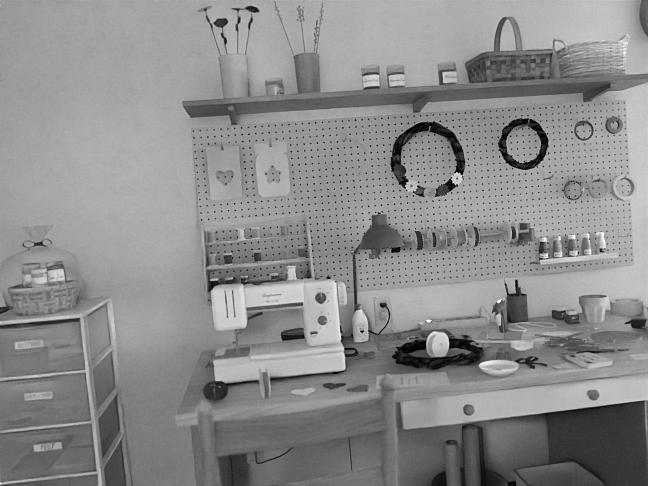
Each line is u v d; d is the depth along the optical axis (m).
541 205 2.457
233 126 2.312
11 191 2.265
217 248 2.332
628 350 1.887
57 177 2.279
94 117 2.280
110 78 2.278
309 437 1.143
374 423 1.181
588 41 2.233
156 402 2.366
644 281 2.548
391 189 2.389
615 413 1.976
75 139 2.278
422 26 2.389
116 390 2.278
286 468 2.435
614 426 1.988
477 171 2.421
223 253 2.336
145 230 2.324
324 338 1.910
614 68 2.248
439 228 2.418
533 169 2.445
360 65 2.373
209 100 2.077
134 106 2.293
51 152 2.272
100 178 2.296
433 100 2.366
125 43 2.276
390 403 1.175
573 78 2.206
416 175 2.396
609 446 2.028
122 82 2.284
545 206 2.459
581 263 2.489
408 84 2.396
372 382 1.775
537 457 2.544
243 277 2.223
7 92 2.243
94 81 2.273
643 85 2.498
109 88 2.280
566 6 2.445
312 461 2.444
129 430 2.361
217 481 1.136
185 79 2.307
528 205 2.451
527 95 2.424
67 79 2.262
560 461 2.395
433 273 2.427
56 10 2.244
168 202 2.327
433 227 2.416
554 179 2.456
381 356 2.062
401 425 1.736
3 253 2.274
